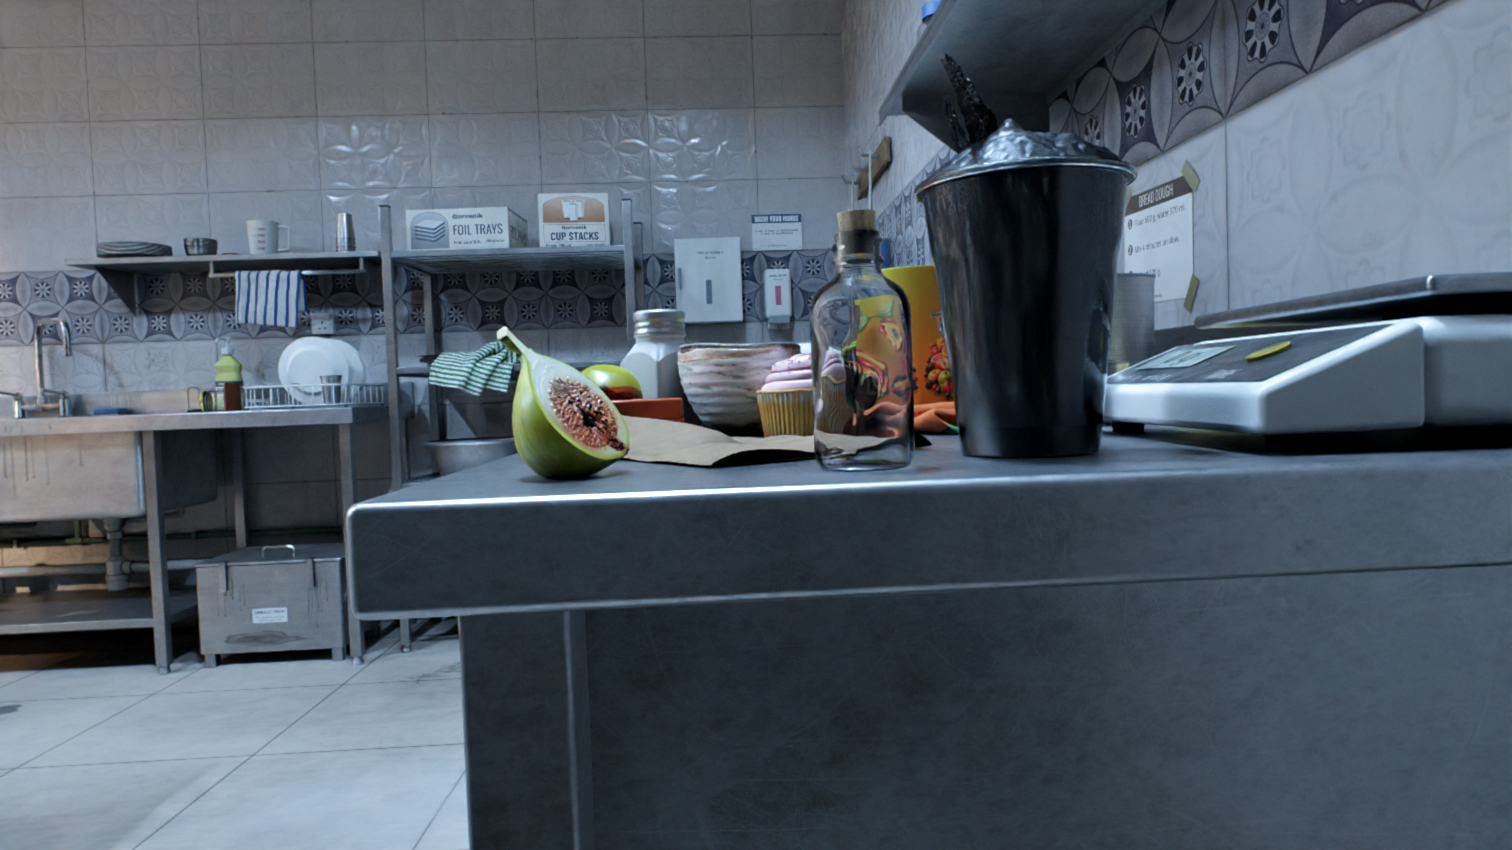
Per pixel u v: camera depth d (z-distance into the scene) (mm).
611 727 375
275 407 3563
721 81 3947
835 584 320
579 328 3948
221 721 2754
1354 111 852
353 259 3668
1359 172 849
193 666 3357
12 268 3818
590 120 3923
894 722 381
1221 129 1073
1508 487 331
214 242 3679
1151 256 1252
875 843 383
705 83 3944
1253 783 390
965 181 385
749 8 3944
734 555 317
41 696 3064
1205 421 407
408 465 3869
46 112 3805
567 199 3550
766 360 649
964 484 322
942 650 381
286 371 3432
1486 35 706
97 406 3825
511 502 314
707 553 317
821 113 3974
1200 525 326
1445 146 749
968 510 321
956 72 397
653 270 3957
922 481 322
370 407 3412
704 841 379
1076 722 385
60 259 3827
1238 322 520
